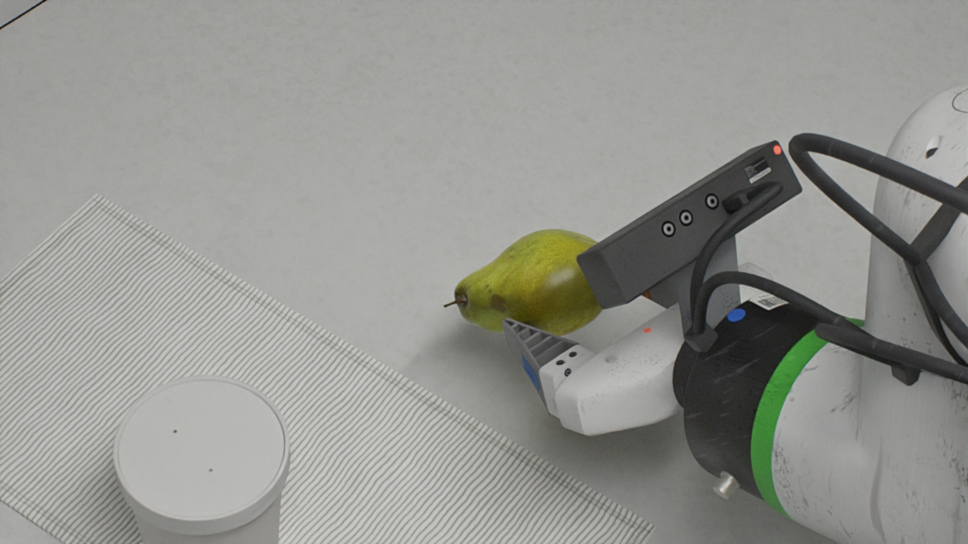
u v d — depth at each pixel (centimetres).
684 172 141.8
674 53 148.8
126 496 114.2
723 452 106.5
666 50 149.0
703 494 125.6
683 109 145.4
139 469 114.7
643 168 141.9
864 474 98.4
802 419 101.5
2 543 122.1
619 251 104.9
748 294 115.5
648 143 143.3
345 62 147.3
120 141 142.0
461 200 139.6
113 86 145.2
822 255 137.5
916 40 150.3
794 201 140.4
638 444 127.8
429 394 129.2
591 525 123.7
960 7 152.6
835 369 101.7
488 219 138.7
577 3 151.7
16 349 130.5
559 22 150.4
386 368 130.4
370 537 122.7
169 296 133.4
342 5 150.9
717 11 151.6
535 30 149.8
